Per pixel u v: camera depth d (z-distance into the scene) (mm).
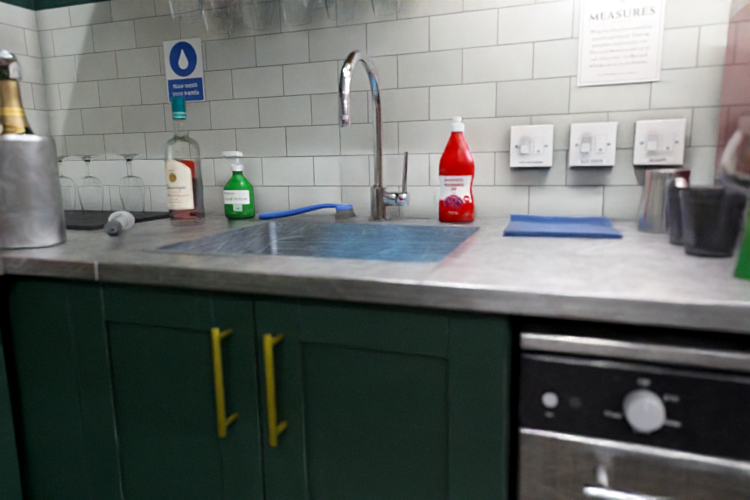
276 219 1310
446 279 645
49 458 964
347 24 1271
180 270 756
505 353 644
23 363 947
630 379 622
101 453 916
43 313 909
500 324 640
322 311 722
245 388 788
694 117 1060
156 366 852
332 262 763
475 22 1171
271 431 736
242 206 1334
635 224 1084
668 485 631
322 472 774
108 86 1545
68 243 995
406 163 1196
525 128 1147
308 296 692
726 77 950
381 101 1193
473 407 669
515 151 1162
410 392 705
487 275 661
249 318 765
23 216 932
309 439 773
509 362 665
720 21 1021
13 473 939
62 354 909
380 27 1245
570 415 653
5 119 934
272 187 1414
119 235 1087
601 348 633
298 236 1245
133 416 887
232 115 1420
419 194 1278
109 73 1536
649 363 624
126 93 1527
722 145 953
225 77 1408
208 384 821
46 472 972
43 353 925
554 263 724
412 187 1281
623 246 841
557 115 1145
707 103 1049
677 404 609
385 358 709
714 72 1037
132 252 883
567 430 657
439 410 695
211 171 1471
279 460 788
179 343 828
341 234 1206
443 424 696
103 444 910
